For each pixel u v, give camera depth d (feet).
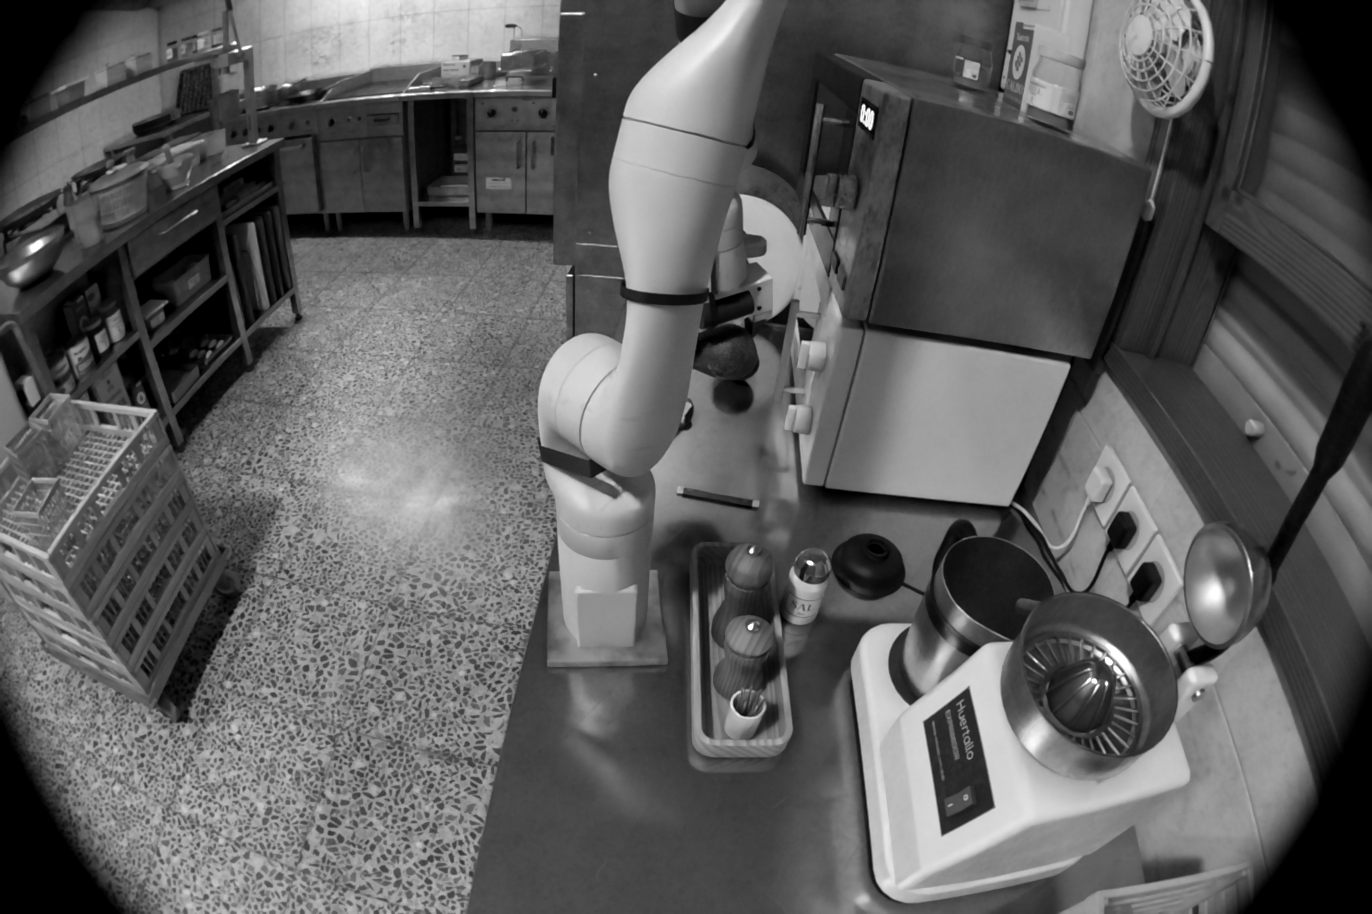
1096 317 2.346
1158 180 2.118
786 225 3.971
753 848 1.746
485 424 7.556
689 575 2.627
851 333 2.544
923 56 3.613
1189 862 1.404
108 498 3.535
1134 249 2.351
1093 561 2.643
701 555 2.637
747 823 1.816
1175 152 1.987
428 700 4.740
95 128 9.752
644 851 1.719
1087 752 1.099
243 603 5.124
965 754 1.427
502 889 1.560
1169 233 2.168
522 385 8.226
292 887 3.219
